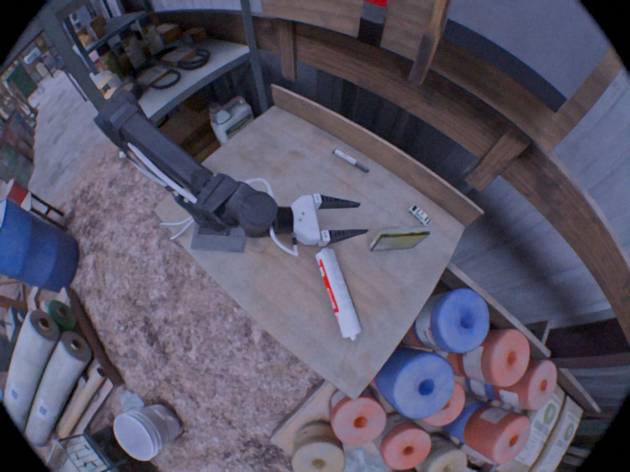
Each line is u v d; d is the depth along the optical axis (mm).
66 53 211
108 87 575
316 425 960
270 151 761
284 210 419
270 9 466
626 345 295
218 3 757
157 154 333
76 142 2073
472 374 766
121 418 815
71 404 885
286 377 1240
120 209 1658
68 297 1231
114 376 1103
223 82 1362
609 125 223
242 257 627
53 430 689
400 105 541
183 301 1394
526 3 124
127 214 1639
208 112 1146
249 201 337
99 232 1578
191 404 1144
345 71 562
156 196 1696
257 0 662
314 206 473
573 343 672
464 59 311
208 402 1158
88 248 1521
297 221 425
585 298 572
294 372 1253
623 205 280
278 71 985
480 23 212
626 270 240
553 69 174
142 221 1613
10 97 1621
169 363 1238
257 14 547
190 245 619
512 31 182
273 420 1134
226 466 983
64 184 1807
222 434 1079
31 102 3504
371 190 704
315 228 430
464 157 712
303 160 745
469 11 206
